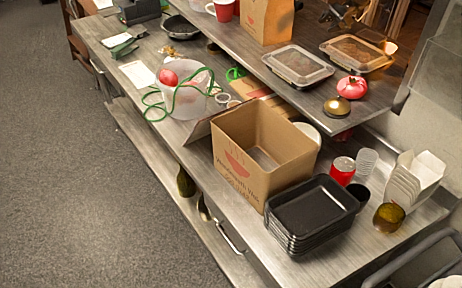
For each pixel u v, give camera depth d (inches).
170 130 60.42
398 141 53.40
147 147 90.72
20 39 141.40
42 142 105.13
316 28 64.93
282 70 55.02
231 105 62.93
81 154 101.94
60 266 80.36
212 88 60.79
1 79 124.86
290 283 43.33
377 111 50.56
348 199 44.04
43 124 110.02
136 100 65.52
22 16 153.21
